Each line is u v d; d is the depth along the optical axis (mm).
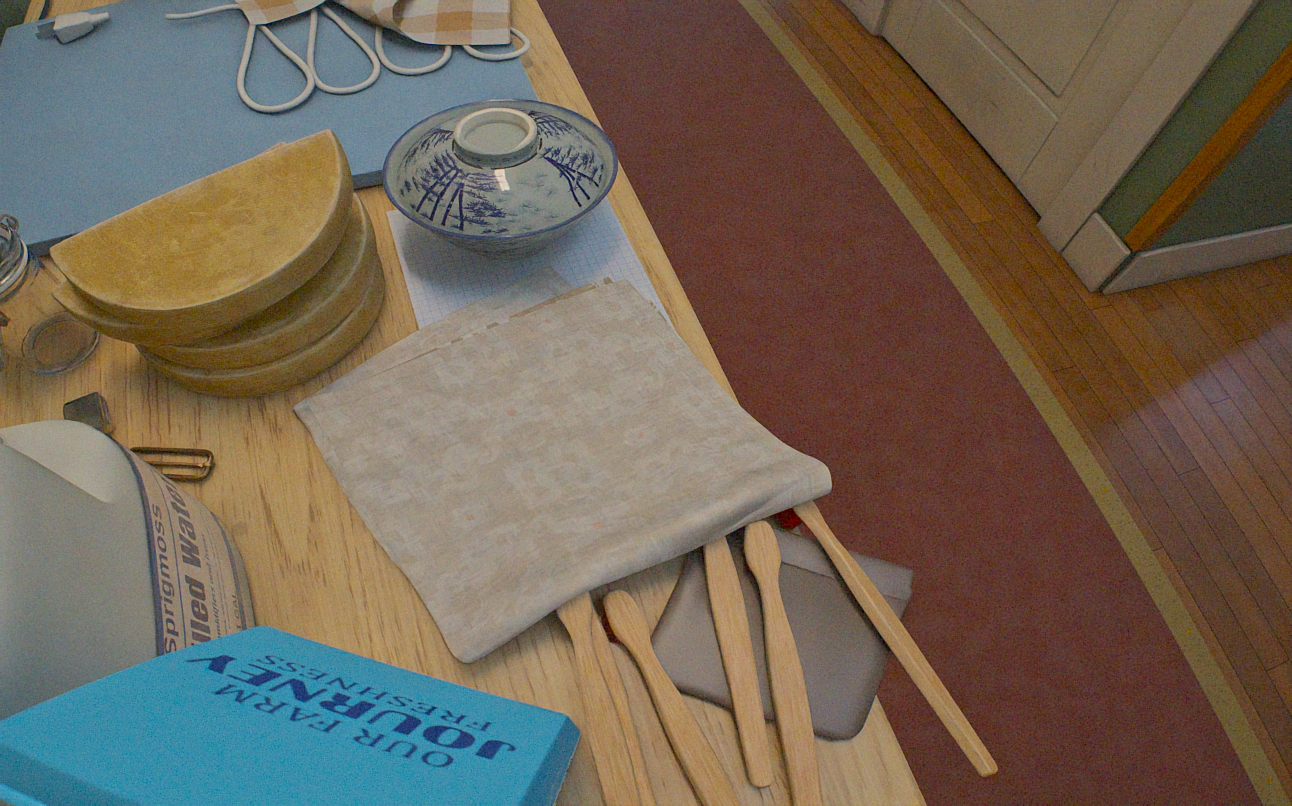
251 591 355
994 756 1088
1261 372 1485
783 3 2061
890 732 335
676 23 1974
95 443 269
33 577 187
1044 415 1402
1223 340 1523
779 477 354
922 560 1250
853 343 1465
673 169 1681
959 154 1766
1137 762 1082
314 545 369
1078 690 1142
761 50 1927
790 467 361
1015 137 1650
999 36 1586
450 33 546
